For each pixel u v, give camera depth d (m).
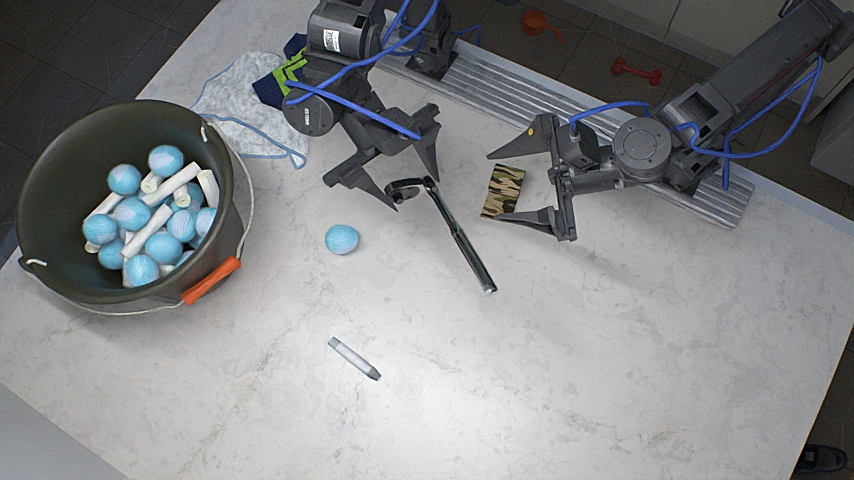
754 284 1.056
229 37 1.277
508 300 1.069
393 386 1.031
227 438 1.014
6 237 1.920
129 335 1.079
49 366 1.066
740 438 0.973
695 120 0.756
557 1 2.112
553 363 1.030
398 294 1.082
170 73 1.255
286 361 1.052
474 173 1.149
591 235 1.100
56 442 0.950
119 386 1.050
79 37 2.168
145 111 0.965
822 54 0.823
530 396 1.015
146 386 1.048
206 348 1.065
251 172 1.171
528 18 2.081
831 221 1.089
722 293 1.054
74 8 2.217
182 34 2.143
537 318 1.056
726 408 0.990
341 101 0.676
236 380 1.045
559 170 0.798
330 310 1.078
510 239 1.104
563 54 2.039
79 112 2.060
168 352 1.066
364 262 1.103
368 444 1.002
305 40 1.204
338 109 0.735
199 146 0.984
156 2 2.199
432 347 1.049
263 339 1.066
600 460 0.975
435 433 1.003
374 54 0.761
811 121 1.921
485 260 1.094
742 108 0.775
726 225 1.081
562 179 0.816
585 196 1.124
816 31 0.737
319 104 0.721
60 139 0.949
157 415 1.031
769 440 0.969
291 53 1.199
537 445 0.988
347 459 0.995
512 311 1.062
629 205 1.115
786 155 1.886
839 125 1.704
